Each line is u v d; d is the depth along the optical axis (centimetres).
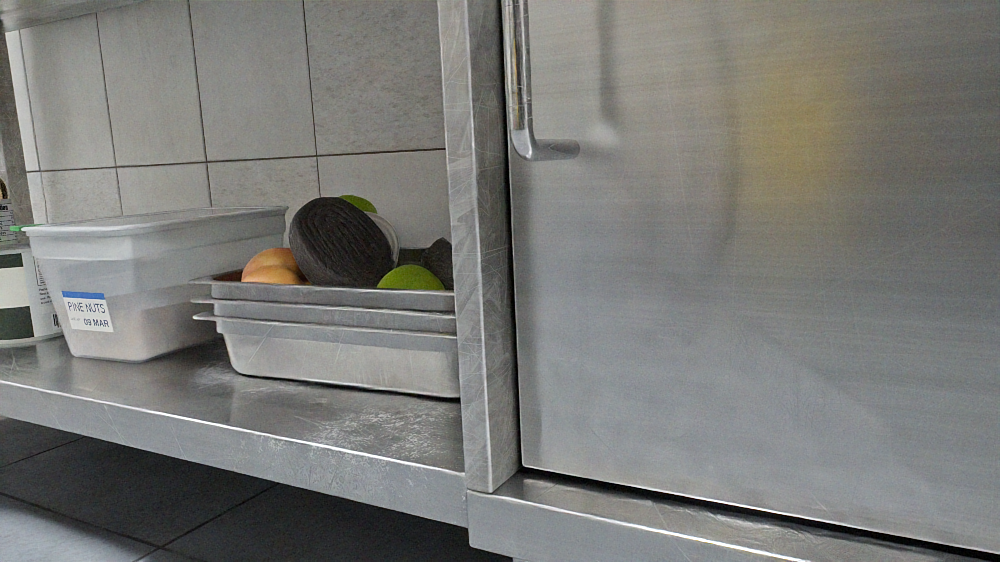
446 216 106.1
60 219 153.1
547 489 46.2
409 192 108.5
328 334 66.9
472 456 45.9
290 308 68.4
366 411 62.2
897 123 34.8
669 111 39.9
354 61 109.4
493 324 45.1
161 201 136.3
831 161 36.5
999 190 33.3
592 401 45.2
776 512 40.8
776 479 40.5
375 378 66.1
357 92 110.1
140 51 132.2
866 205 36.0
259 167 122.6
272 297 69.1
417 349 62.7
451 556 74.5
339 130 113.0
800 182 37.3
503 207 45.6
